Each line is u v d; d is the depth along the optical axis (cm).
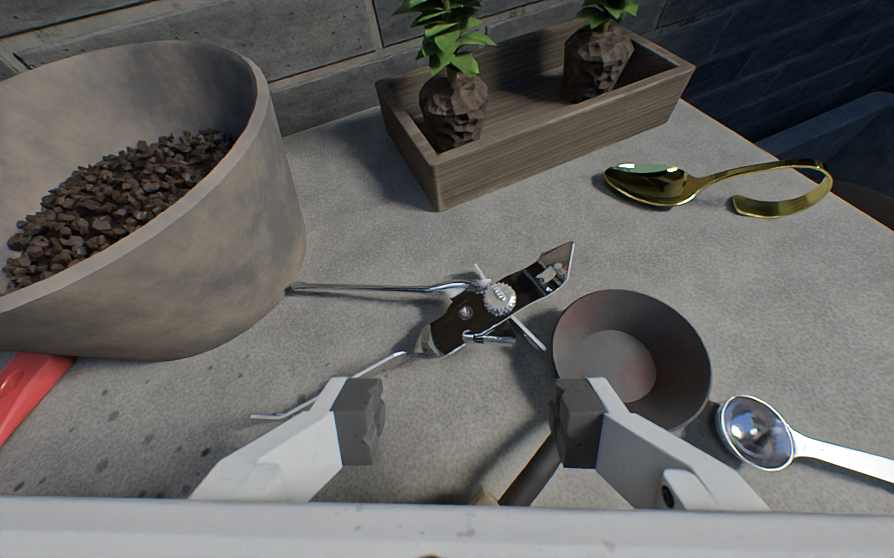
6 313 10.9
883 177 81.8
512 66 30.4
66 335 13.4
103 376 20.2
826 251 20.9
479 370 18.7
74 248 18.1
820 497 14.6
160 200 19.6
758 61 56.6
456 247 23.3
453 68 21.7
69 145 21.7
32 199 20.7
